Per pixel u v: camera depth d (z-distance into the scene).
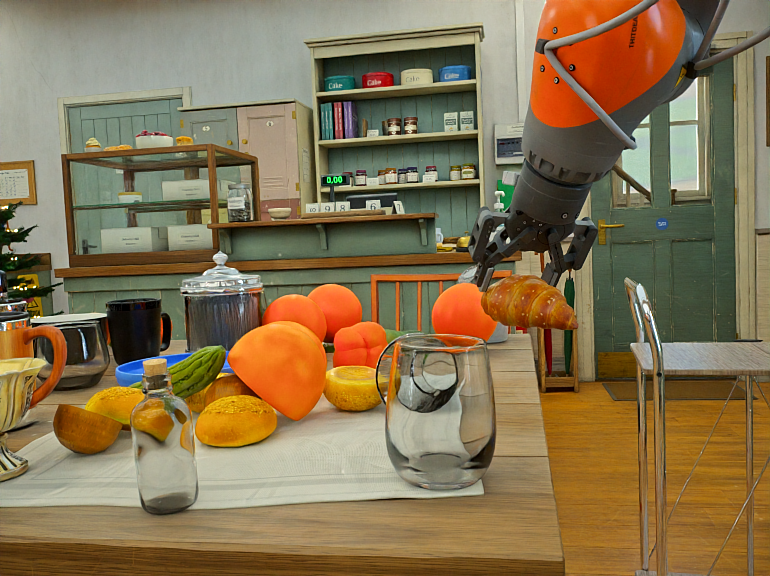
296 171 4.372
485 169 4.701
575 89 0.645
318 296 1.157
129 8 5.060
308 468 0.561
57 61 5.188
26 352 0.737
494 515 0.453
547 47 0.647
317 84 4.585
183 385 0.705
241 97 4.961
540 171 0.745
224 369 0.826
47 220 5.297
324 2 4.809
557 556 0.392
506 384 0.847
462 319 1.017
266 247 2.690
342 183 2.824
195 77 5.010
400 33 4.375
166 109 5.068
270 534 0.438
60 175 5.251
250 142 4.419
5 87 5.278
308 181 4.566
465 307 1.018
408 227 2.589
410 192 4.709
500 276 2.159
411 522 0.447
